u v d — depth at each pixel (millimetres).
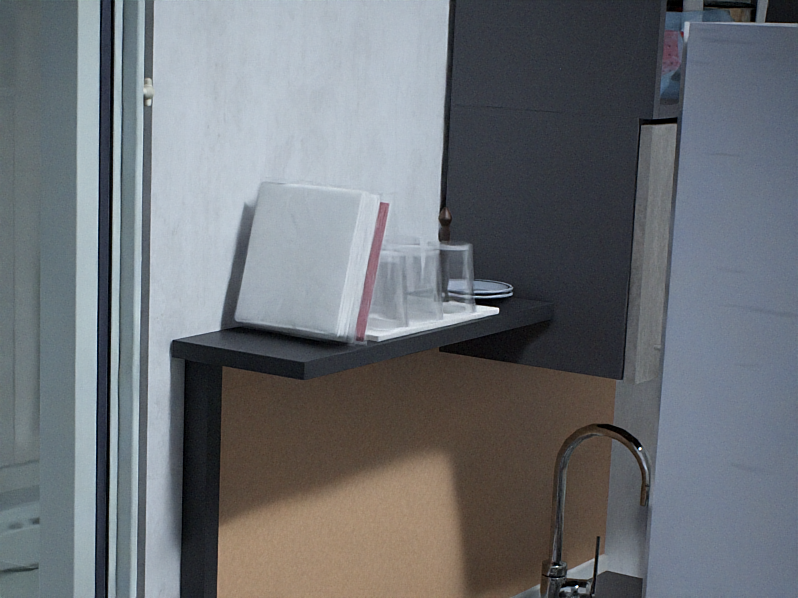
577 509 3309
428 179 2775
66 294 2032
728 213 1383
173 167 2302
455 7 2763
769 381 1386
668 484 1443
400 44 2662
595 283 2680
